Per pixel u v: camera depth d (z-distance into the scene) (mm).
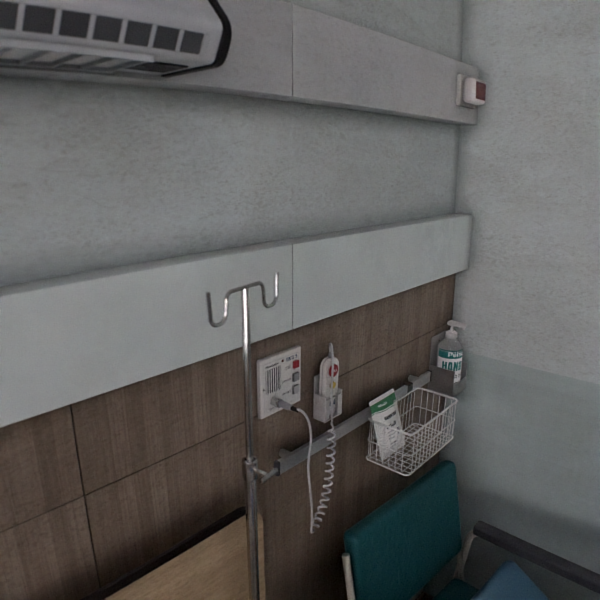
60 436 710
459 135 1483
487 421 1588
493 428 1578
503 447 1565
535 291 1419
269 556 1118
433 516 1335
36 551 704
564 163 1303
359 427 1302
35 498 694
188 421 883
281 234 999
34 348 624
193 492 918
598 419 1356
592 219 1282
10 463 660
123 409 782
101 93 688
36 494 694
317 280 1013
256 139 911
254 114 898
